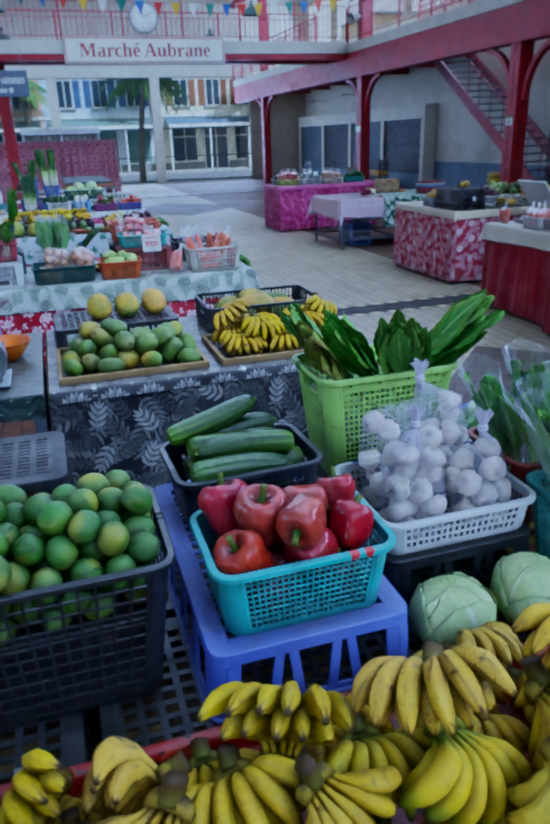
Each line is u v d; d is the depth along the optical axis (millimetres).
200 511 1165
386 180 12215
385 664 816
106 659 1065
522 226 6858
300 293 3818
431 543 1268
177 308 5000
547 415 1223
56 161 21598
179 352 2939
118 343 2861
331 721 843
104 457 2827
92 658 1038
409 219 9358
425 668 795
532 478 1370
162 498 1471
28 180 9713
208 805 777
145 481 2928
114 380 2791
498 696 1019
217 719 1051
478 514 1257
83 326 2954
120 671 1081
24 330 4732
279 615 1054
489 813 790
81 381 2764
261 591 1056
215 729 996
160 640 1072
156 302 3386
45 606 971
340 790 751
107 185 13083
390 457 1256
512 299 6988
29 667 1028
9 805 766
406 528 1217
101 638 1049
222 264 5288
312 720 852
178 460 1451
